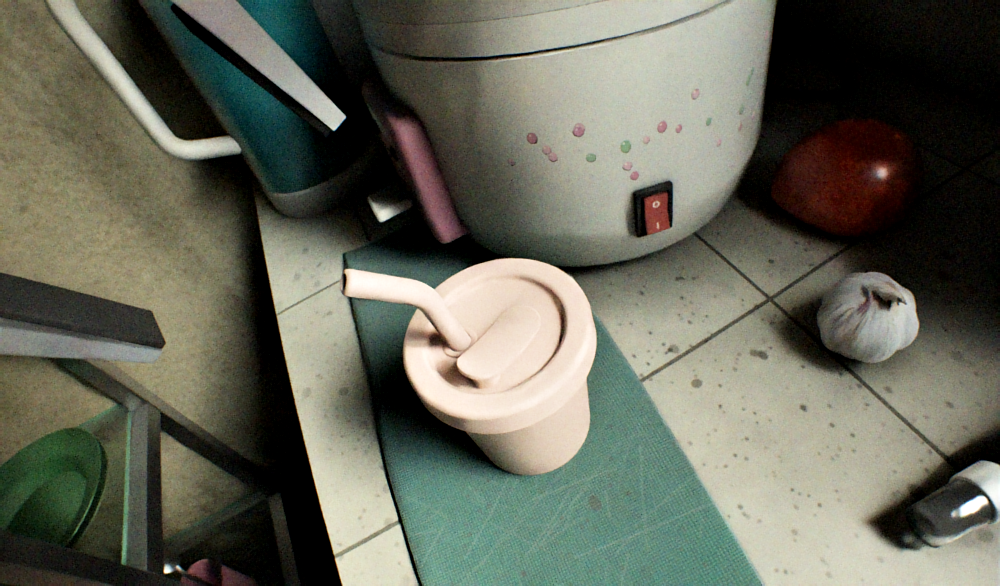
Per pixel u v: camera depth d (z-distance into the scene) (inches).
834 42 18.30
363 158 18.02
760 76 10.66
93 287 20.83
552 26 8.11
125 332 3.64
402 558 9.95
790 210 12.78
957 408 9.26
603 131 9.64
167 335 24.09
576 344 8.00
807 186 12.08
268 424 31.27
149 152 18.72
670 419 10.62
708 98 9.70
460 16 8.29
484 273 9.45
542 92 9.06
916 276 11.33
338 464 11.61
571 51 8.42
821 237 12.69
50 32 15.05
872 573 7.95
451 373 8.39
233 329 25.76
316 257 16.58
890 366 10.15
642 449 10.25
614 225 11.47
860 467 9.07
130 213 19.76
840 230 12.12
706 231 13.66
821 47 18.35
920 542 8.05
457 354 8.55
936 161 13.46
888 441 9.23
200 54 13.45
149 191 19.62
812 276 12.01
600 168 10.28
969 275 11.00
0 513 20.40
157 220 20.50
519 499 10.15
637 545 9.11
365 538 10.36
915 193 11.52
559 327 8.49
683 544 8.93
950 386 9.56
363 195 18.20
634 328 12.24
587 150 9.95
